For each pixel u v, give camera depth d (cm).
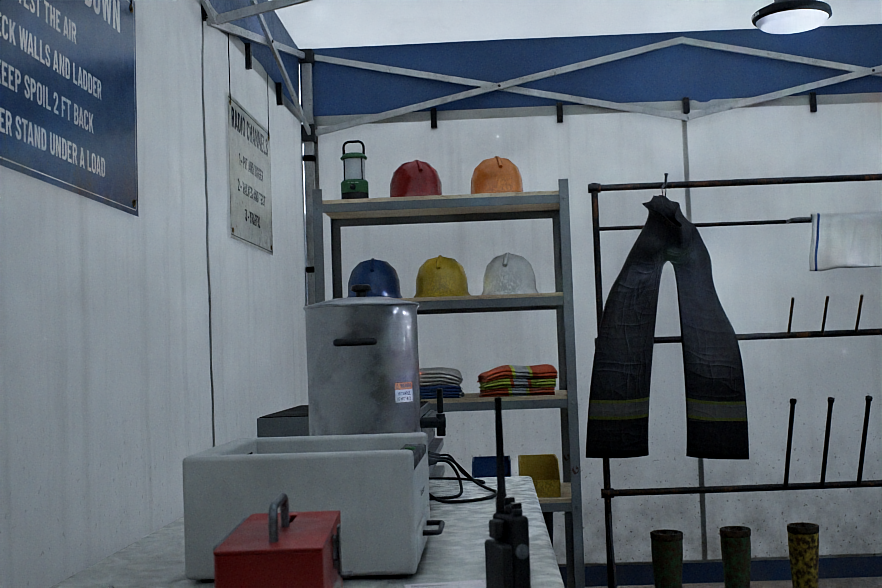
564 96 437.7
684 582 427.6
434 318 437.3
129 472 218.5
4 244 165.5
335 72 445.8
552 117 439.7
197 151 279.7
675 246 411.8
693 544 428.2
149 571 168.9
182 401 257.6
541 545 180.0
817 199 433.3
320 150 443.2
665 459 430.5
